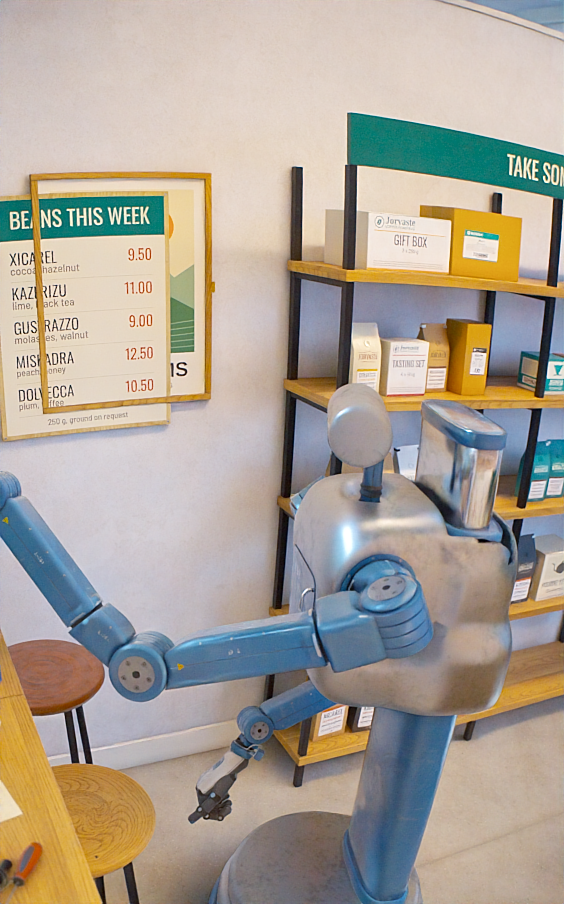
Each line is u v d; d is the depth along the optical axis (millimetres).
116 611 1505
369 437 1308
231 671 1395
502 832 2440
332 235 1952
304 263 1998
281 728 1971
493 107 1949
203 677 1416
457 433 1300
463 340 2068
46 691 1972
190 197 1923
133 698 1467
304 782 2735
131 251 1959
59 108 1730
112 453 2260
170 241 1975
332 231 1947
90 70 1693
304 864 2034
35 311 1981
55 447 2206
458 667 1418
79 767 1714
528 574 2590
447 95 1906
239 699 2851
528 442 2269
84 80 1704
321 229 2060
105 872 1466
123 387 2151
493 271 1968
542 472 2375
